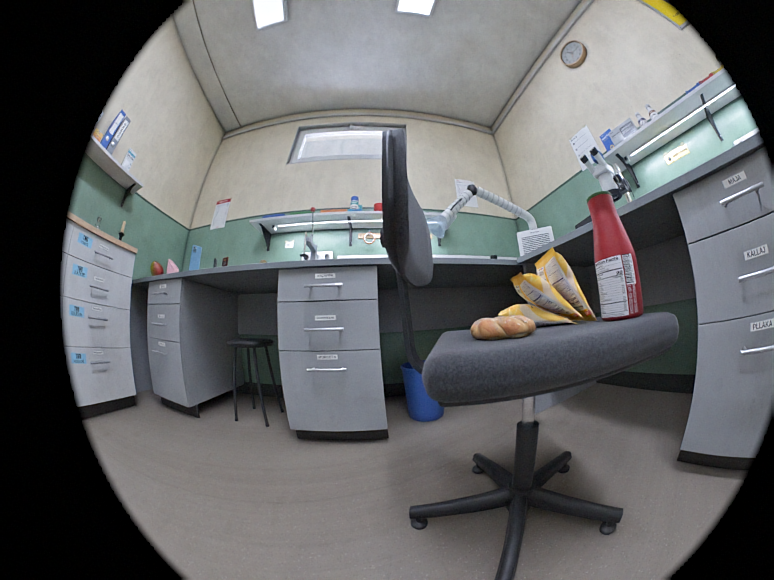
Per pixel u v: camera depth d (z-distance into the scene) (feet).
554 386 0.596
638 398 2.095
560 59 2.704
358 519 1.134
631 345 0.544
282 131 4.990
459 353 0.676
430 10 2.330
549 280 1.214
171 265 2.195
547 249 2.631
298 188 4.930
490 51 3.645
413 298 5.169
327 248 4.934
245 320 4.040
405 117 6.108
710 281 0.561
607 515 0.532
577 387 3.303
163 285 1.822
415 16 2.565
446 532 1.016
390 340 4.993
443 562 0.699
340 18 2.225
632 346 0.543
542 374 0.587
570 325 1.007
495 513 1.154
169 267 2.156
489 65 4.183
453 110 6.262
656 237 1.824
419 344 5.143
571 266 3.646
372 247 5.215
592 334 0.619
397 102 5.768
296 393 2.395
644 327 0.556
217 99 2.780
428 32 3.122
